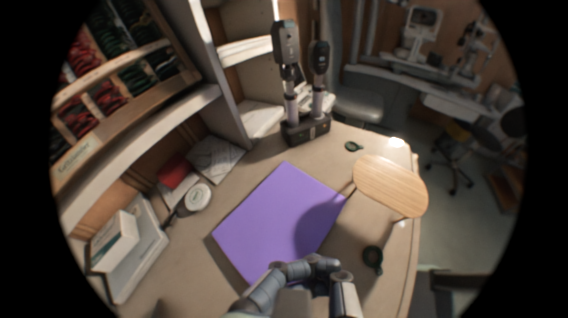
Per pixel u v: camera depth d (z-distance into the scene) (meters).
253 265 0.173
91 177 0.087
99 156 0.110
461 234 0.546
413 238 0.171
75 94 0.069
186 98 0.193
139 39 0.120
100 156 0.113
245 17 0.282
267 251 0.188
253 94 0.501
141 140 0.133
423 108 1.386
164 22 0.138
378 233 0.191
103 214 0.185
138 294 0.120
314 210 0.229
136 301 0.110
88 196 0.078
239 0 0.249
